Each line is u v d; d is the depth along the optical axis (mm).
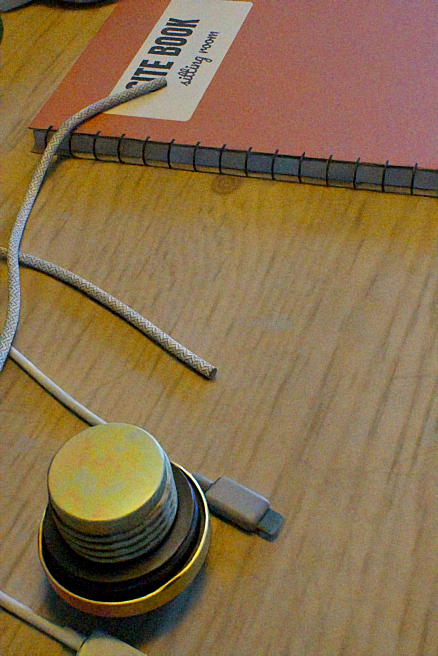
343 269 402
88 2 577
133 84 493
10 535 328
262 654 290
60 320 397
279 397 357
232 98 476
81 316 398
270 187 444
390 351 368
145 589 285
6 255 423
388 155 432
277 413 352
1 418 364
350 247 411
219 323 387
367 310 384
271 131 453
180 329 387
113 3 579
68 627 297
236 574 309
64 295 407
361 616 296
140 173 461
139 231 432
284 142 447
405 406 349
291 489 329
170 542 286
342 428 345
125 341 385
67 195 455
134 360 378
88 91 492
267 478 333
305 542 315
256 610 300
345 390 357
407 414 346
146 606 286
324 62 490
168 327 388
